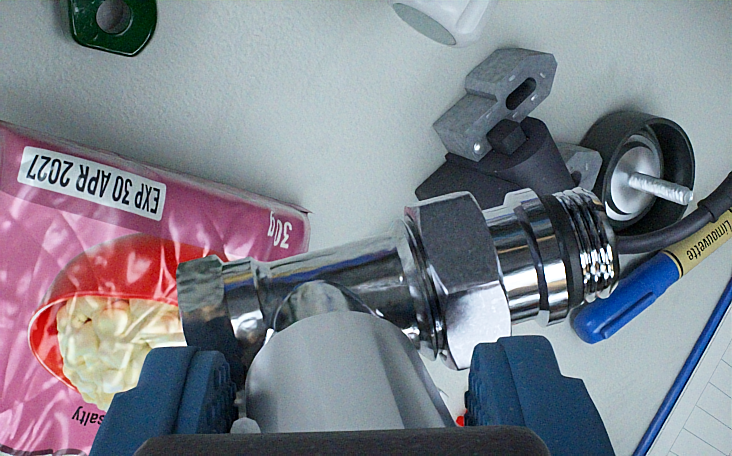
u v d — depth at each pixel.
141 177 0.292
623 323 0.446
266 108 0.350
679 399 0.510
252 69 0.343
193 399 0.127
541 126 0.374
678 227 0.306
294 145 0.360
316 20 0.350
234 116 0.345
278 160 0.358
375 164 0.379
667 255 0.463
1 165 0.279
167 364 0.134
